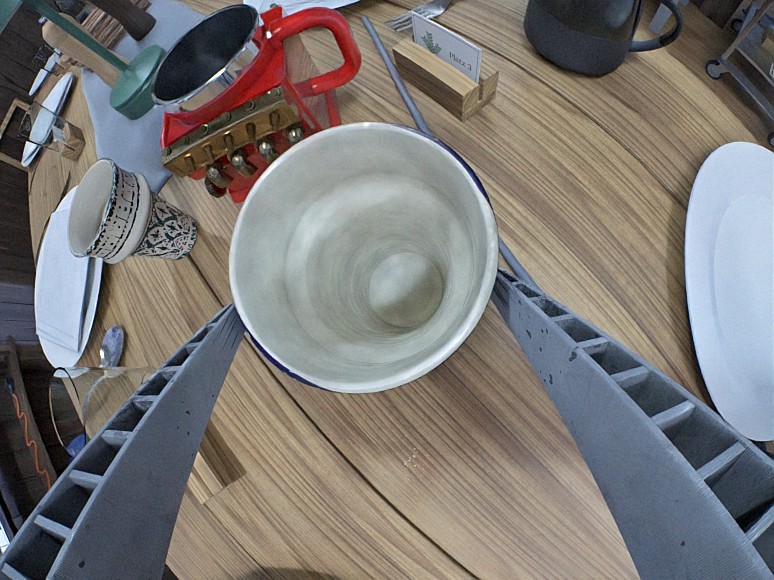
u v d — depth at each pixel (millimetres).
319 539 221
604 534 176
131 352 278
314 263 147
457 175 94
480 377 210
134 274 285
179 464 57
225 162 193
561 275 205
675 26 128
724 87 778
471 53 175
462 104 204
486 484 201
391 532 211
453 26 238
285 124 169
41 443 794
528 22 194
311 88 195
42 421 995
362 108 246
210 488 206
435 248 163
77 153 351
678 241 186
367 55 251
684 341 180
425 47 207
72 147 338
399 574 205
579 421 57
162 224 218
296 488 228
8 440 737
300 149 100
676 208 188
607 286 197
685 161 187
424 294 215
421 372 86
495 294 103
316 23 142
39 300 309
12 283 1229
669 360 181
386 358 124
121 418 52
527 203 213
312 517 224
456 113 222
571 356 59
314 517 223
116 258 189
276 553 227
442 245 147
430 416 214
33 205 397
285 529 227
